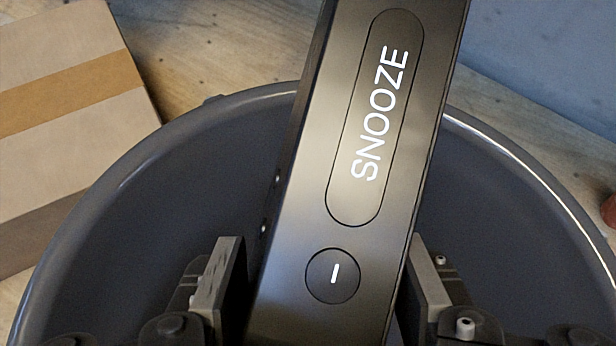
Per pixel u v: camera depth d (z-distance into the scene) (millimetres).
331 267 111
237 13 635
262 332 111
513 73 614
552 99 614
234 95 308
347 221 112
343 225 115
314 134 115
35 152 413
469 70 623
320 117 115
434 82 116
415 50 116
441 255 125
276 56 612
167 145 295
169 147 296
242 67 602
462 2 118
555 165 576
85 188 404
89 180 406
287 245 112
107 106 435
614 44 504
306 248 112
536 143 586
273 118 322
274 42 621
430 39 117
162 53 603
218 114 303
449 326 90
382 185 113
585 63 543
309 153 115
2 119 423
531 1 516
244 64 604
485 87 614
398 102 114
